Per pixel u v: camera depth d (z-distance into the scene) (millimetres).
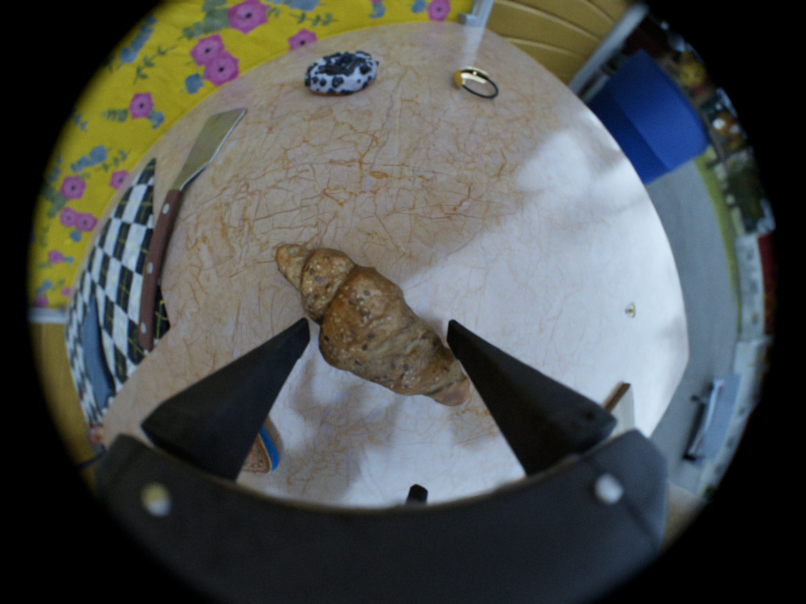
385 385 123
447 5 179
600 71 669
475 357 100
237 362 70
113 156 98
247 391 59
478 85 194
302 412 146
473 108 187
